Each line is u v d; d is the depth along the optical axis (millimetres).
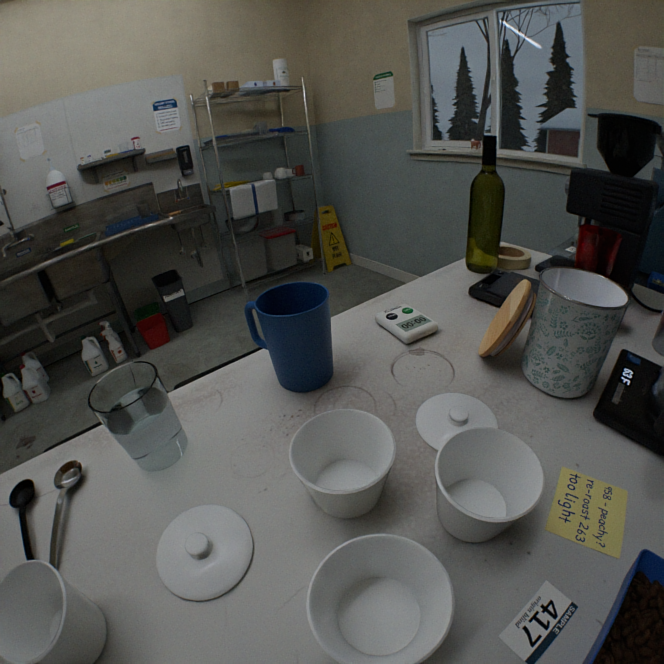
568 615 149
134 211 2170
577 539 198
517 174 1605
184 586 196
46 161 1608
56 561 195
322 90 2533
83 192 1881
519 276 575
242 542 232
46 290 1580
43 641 125
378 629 168
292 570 216
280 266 3268
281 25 2160
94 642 135
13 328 1847
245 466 307
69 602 131
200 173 2402
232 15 1893
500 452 242
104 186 1965
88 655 126
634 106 929
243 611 186
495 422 318
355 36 1964
